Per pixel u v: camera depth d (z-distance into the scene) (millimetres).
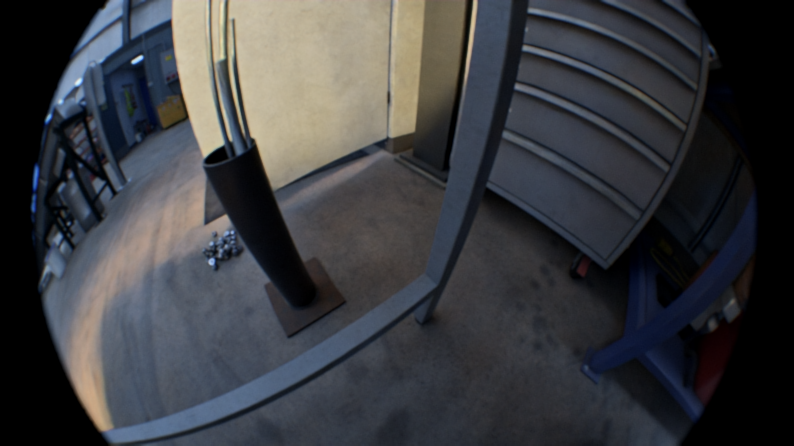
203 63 292
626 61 189
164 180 976
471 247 670
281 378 207
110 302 293
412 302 307
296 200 815
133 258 487
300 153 698
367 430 296
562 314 478
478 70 137
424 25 608
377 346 440
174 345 327
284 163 665
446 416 320
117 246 501
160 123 2500
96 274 326
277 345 413
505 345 434
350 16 520
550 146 466
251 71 413
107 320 234
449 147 1038
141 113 2679
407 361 416
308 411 311
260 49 392
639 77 182
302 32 449
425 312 417
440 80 707
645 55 136
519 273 594
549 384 339
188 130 1978
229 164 213
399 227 726
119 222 629
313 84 592
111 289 334
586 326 435
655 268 360
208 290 484
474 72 140
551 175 499
